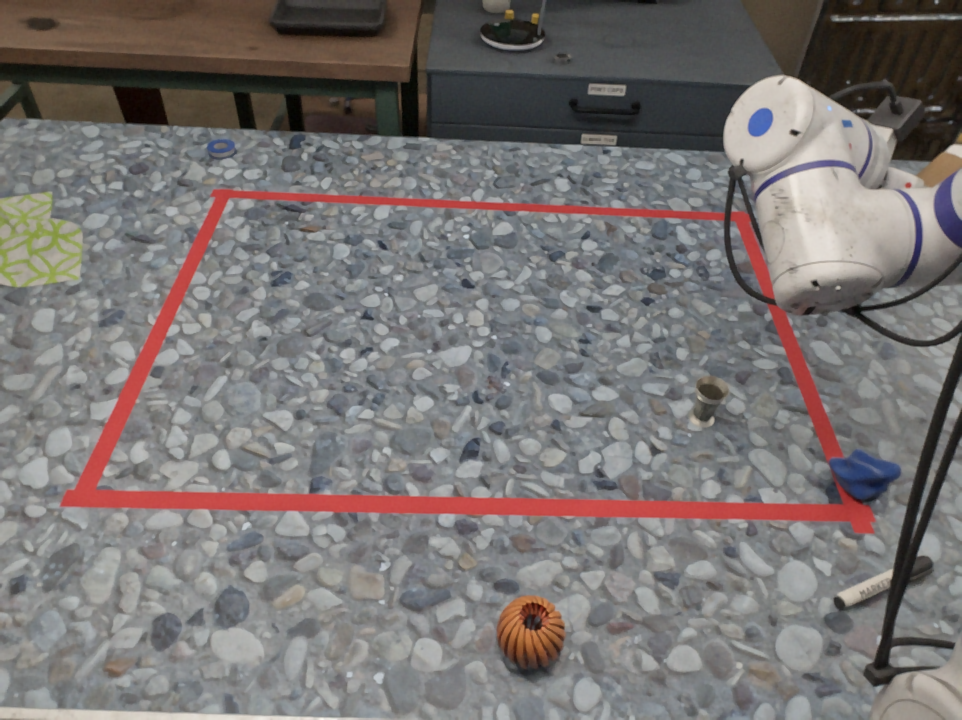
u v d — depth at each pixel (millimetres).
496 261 1249
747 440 1004
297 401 1017
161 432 970
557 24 1713
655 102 1577
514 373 1071
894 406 1059
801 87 746
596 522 904
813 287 722
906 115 855
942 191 715
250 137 1492
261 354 1076
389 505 908
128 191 1344
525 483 939
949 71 2642
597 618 819
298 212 1322
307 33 1562
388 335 1114
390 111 1592
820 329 1166
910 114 854
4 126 1480
